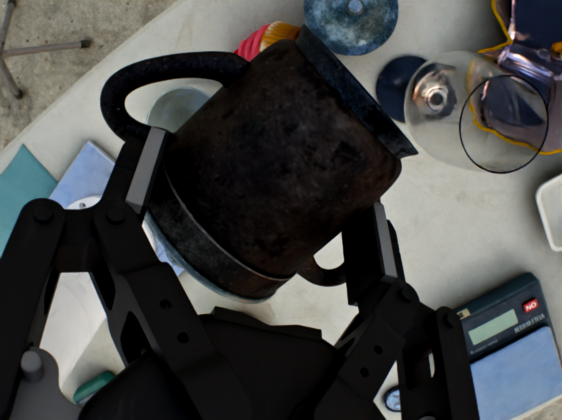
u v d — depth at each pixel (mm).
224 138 144
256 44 389
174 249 150
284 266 162
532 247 504
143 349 122
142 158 135
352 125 135
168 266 108
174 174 152
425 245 506
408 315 137
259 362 107
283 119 136
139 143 144
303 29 147
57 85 1178
